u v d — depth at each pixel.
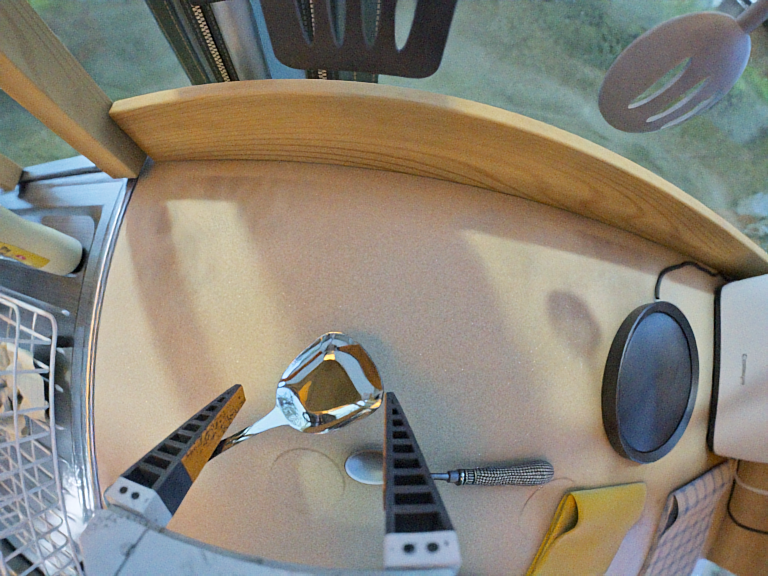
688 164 2.138
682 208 0.189
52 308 0.204
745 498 0.189
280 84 0.162
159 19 0.135
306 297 0.230
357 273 0.236
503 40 1.645
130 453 0.191
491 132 0.181
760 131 1.245
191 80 0.220
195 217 0.234
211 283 0.226
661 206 0.200
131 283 0.219
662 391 0.224
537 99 1.964
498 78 1.857
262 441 0.208
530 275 0.248
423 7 0.076
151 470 0.088
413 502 0.098
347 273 0.236
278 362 0.220
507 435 0.223
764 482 0.165
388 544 0.074
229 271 0.229
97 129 0.149
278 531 0.194
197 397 0.209
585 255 0.257
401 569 0.067
